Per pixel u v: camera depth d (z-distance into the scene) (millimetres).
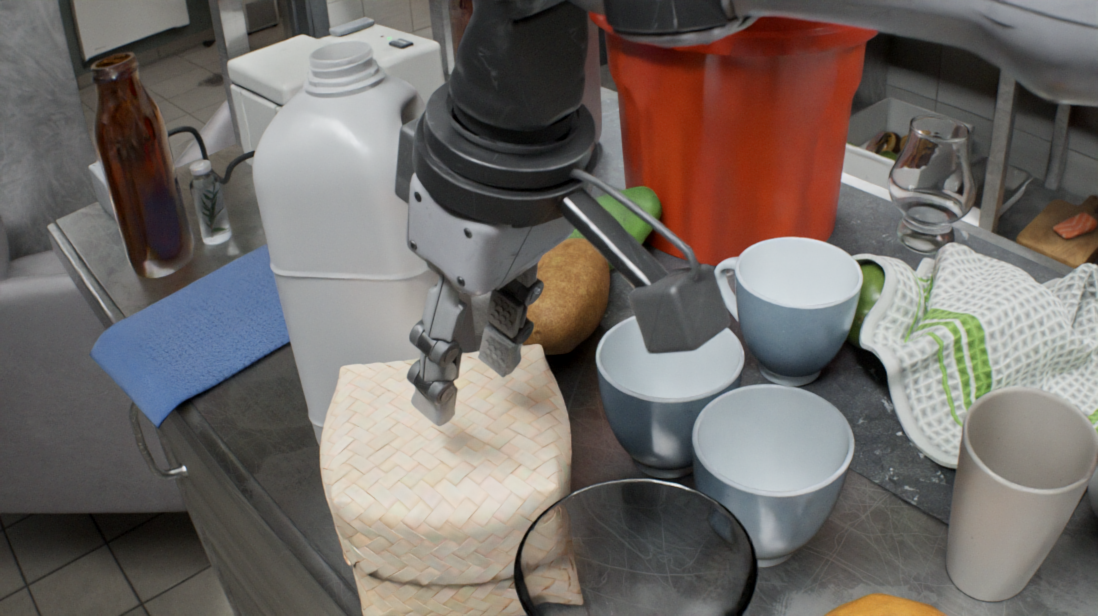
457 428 472
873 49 2558
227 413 655
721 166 716
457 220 339
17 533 1760
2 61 1790
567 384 660
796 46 636
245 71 918
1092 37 186
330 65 485
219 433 636
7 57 1795
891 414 601
